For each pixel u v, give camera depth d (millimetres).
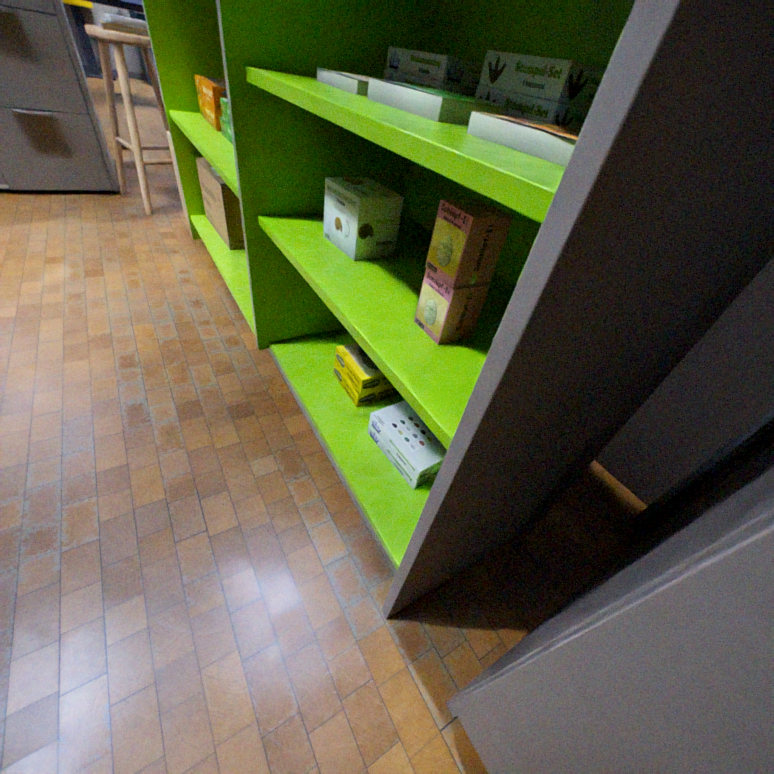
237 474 779
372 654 580
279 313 928
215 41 1230
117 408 859
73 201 1686
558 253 194
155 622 568
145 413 860
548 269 201
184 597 599
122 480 730
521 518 657
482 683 434
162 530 671
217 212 1326
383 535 623
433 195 804
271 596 619
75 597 576
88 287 1201
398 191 878
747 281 410
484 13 596
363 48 662
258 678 537
